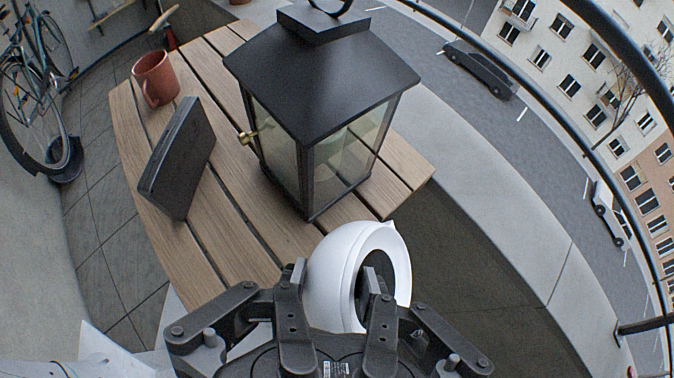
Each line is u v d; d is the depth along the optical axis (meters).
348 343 0.092
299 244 0.331
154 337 0.798
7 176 0.432
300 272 0.146
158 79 0.356
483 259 0.456
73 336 0.537
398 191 0.381
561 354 0.362
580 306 0.345
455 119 0.503
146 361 0.405
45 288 0.511
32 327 0.315
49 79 0.647
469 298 0.579
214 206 0.339
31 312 0.350
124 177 1.091
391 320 0.102
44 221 0.696
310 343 0.079
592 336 0.313
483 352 0.685
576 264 0.387
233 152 0.379
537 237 0.403
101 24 1.190
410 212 0.579
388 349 0.083
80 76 1.343
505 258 0.382
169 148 0.258
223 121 0.403
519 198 0.436
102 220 0.968
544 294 0.354
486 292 0.505
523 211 0.425
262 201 0.351
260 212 0.344
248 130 0.400
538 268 0.375
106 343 0.292
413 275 0.772
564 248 0.400
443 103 0.520
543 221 0.421
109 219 0.979
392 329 0.096
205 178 0.355
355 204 0.364
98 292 0.811
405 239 0.675
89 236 0.915
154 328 0.816
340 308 0.146
